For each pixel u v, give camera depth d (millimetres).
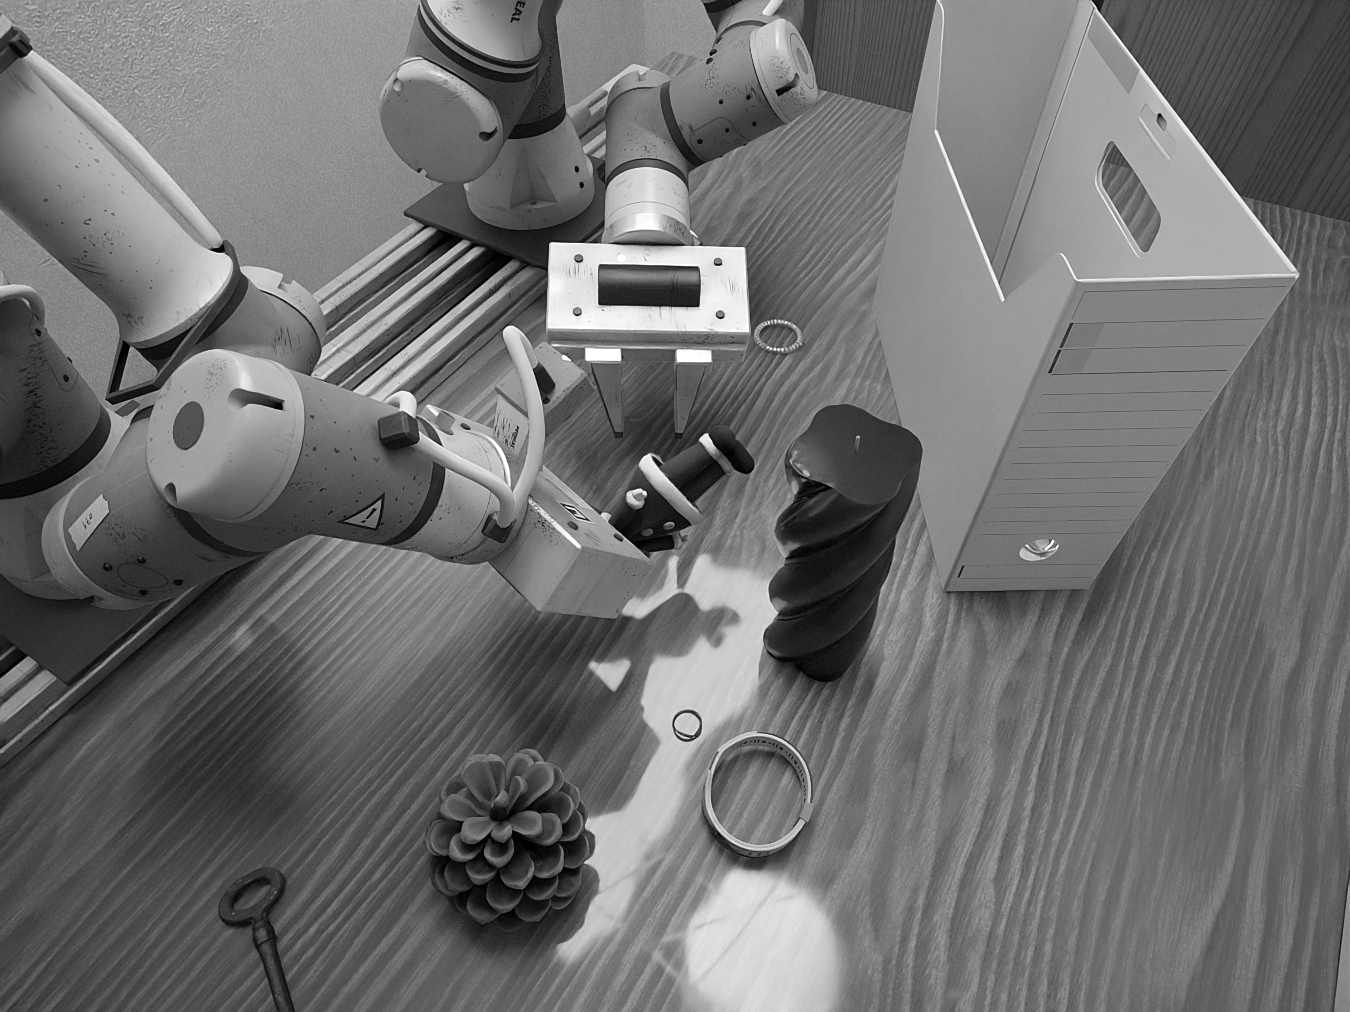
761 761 522
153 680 564
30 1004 448
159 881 485
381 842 496
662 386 732
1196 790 507
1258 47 1144
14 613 555
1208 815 498
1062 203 621
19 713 522
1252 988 443
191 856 493
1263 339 755
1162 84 1231
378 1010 443
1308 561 608
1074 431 470
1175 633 573
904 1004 440
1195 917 464
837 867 483
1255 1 1115
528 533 423
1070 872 479
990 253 750
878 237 863
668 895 475
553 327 569
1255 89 1176
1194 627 576
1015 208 707
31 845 499
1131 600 590
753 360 750
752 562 615
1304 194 1225
